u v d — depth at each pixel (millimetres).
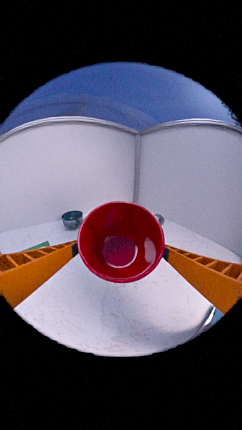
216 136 169
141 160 655
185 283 164
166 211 567
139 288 178
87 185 539
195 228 407
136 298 150
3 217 219
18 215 308
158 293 156
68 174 449
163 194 565
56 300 104
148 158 596
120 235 158
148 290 170
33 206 369
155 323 74
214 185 282
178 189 468
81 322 70
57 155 370
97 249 132
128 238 156
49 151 332
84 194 546
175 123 312
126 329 67
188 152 352
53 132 292
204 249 275
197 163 331
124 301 143
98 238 134
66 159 411
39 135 245
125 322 86
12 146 141
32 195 351
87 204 579
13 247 184
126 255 138
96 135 447
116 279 59
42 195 391
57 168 399
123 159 616
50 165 368
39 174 344
